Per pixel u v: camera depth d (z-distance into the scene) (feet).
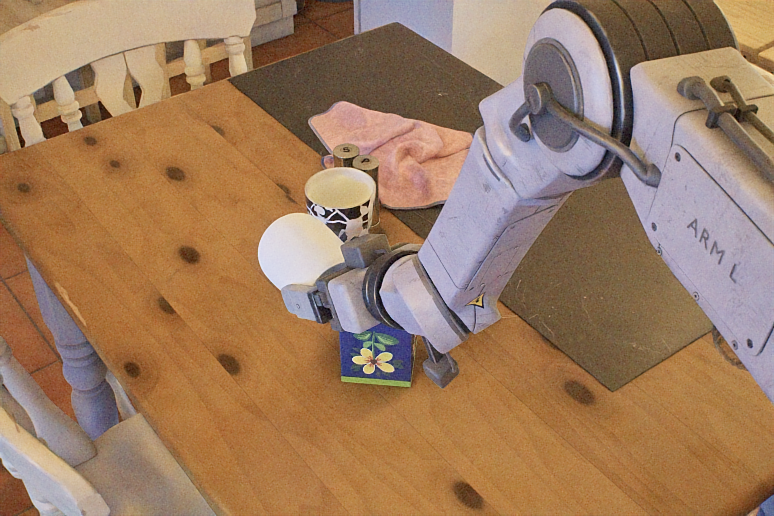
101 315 3.952
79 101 8.542
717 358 3.760
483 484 3.321
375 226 4.262
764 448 3.432
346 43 5.653
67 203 4.517
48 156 4.806
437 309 2.611
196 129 4.983
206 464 3.388
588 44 1.586
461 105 5.140
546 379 3.682
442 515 3.227
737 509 3.260
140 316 3.947
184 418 3.544
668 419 3.533
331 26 11.251
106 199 4.539
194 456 3.415
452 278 2.439
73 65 5.346
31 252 4.278
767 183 1.373
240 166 4.735
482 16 8.690
